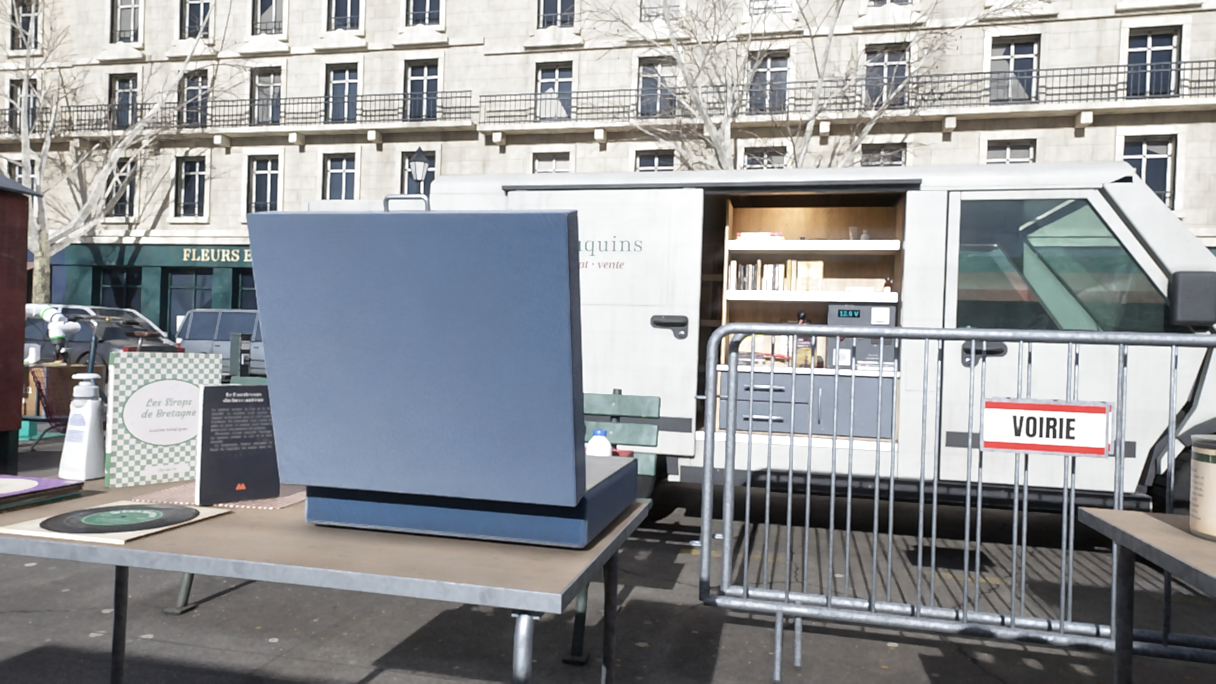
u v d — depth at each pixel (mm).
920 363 3766
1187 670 2556
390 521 992
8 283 3472
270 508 1132
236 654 2402
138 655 2377
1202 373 3538
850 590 3267
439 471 915
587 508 939
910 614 2526
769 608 2497
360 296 885
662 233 4008
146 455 1289
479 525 964
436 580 817
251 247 902
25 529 957
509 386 868
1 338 3450
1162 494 3627
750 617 2886
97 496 1184
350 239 871
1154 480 3788
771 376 2641
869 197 4478
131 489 1245
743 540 4070
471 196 4303
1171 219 3536
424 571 847
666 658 2474
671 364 3995
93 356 6523
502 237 829
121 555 903
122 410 1260
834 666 2461
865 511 4961
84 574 3153
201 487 1129
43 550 928
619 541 1053
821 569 3572
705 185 3959
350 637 2563
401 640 2550
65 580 3072
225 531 994
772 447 3923
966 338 2377
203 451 1130
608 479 1062
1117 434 2290
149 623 2640
